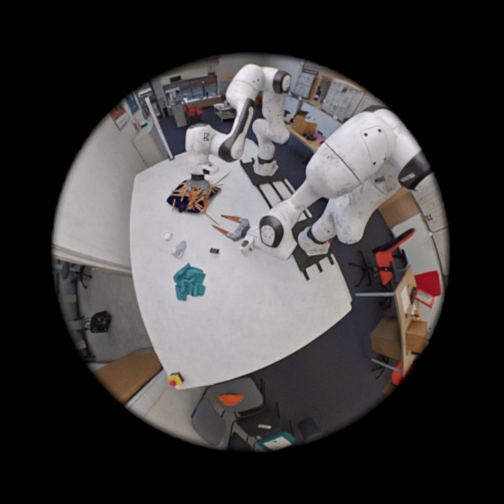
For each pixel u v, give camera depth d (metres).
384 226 2.014
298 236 0.727
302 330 0.602
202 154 0.340
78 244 0.311
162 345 0.509
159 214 0.727
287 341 0.580
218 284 0.642
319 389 1.065
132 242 0.656
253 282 0.660
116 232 0.682
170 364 0.479
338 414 0.838
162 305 0.577
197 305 0.601
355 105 1.130
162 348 0.503
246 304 0.625
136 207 0.732
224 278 0.653
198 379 0.472
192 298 0.608
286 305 0.638
